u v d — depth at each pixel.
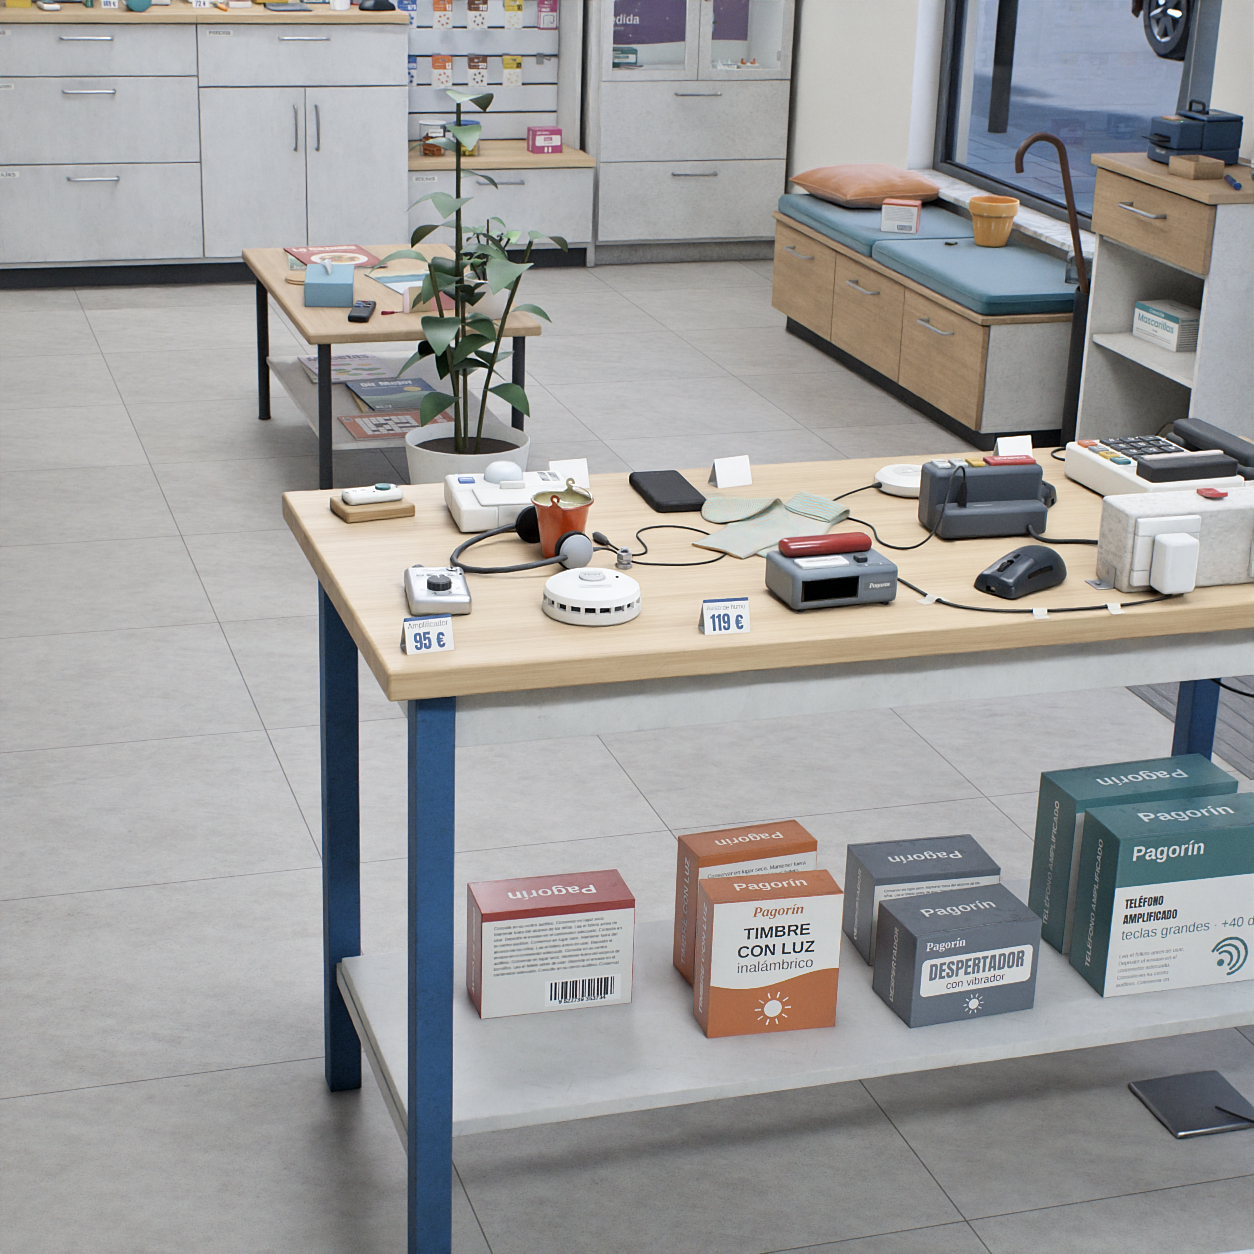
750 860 3.081
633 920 3.031
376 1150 3.133
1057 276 6.473
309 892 3.829
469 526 2.887
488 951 2.990
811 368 7.243
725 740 4.478
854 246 6.998
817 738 4.502
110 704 4.546
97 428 6.354
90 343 7.238
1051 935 3.258
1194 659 2.819
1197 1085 3.338
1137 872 3.073
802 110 8.539
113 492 5.821
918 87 7.638
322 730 3.102
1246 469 3.073
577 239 8.452
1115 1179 3.127
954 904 3.081
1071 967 3.205
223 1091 3.258
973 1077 3.357
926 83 7.642
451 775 2.560
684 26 8.754
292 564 5.355
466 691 2.489
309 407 5.955
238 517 5.666
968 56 7.654
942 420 6.652
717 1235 2.978
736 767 4.360
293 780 4.240
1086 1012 3.090
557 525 2.787
